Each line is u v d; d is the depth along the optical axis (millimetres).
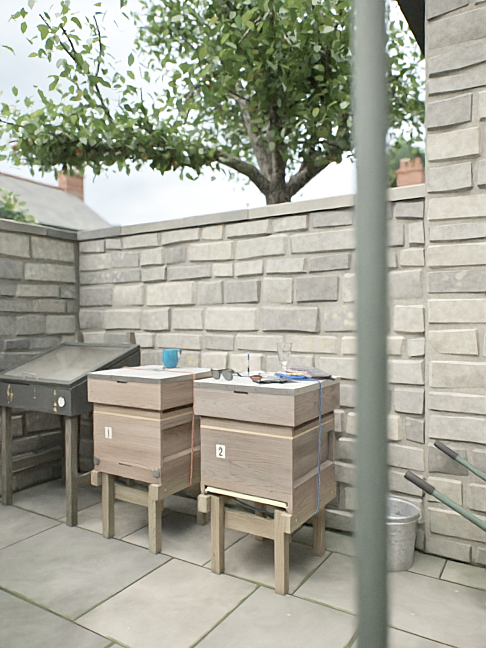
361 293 560
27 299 3403
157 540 2436
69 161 3664
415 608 1967
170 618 1908
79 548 2495
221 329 3047
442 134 2354
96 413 2615
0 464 3221
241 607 1978
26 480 3388
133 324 3441
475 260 2286
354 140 569
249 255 2946
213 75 3124
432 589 2104
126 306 3495
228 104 3171
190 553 2436
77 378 2754
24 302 3368
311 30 3083
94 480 2598
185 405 2582
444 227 2355
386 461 558
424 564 2318
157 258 3316
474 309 2292
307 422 2169
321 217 2708
